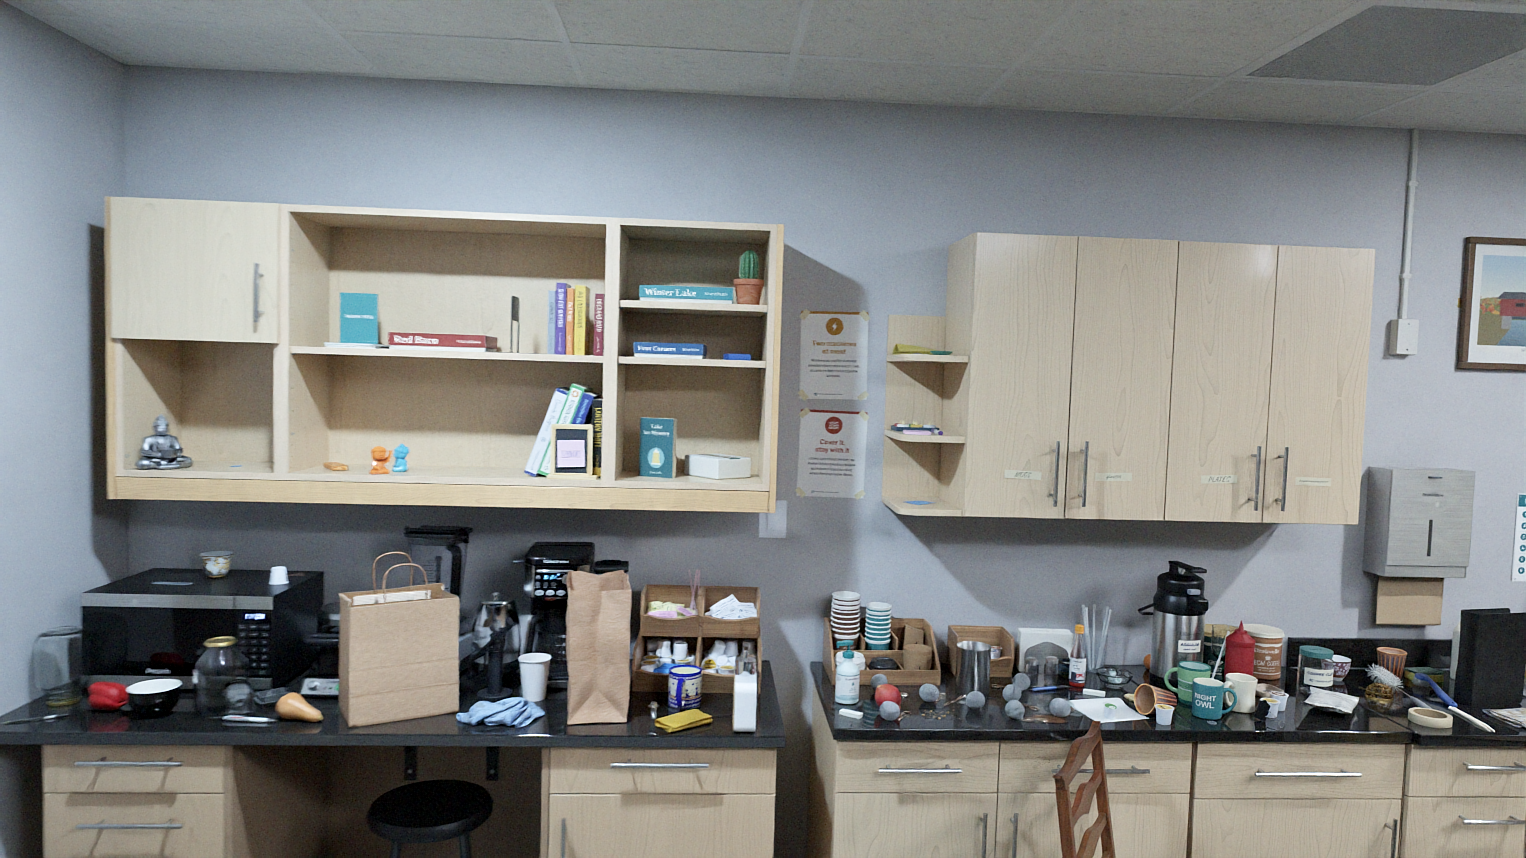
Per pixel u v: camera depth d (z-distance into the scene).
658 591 3.153
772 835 2.620
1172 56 2.651
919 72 2.855
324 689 2.759
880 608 3.148
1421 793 2.785
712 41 2.646
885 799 2.697
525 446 3.154
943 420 3.219
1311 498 3.001
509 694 2.811
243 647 2.761
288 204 2.768
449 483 2.843
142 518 3.097
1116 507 2.961
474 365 3.128
